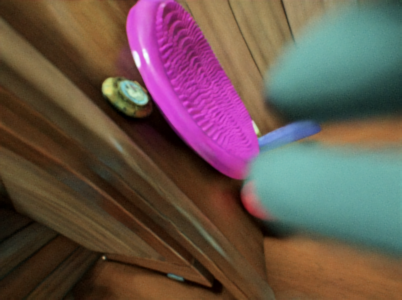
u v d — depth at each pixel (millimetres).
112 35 167
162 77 136
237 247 180
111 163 97
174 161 158
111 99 116
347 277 169
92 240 403
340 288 166
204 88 243
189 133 143
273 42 381
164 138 161
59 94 77
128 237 234
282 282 192
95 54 139
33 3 120
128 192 117
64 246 642
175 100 137
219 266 138
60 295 603
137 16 150
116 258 447
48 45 113
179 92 160
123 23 191
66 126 89
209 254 130
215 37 416
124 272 455
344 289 164
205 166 200
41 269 593
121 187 116
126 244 271
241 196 228
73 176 146
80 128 85
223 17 389
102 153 93
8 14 106
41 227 622
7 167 213
